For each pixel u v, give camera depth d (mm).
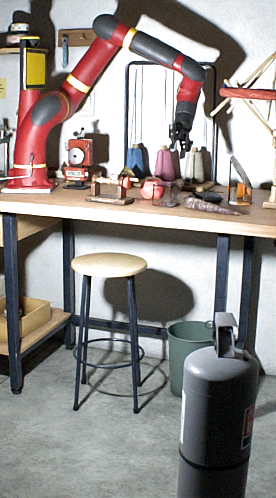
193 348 2633
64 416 2554
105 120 2946
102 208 2286
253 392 1630
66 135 3032
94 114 2958
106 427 2478
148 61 2812
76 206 2314
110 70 2882
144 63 2781
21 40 2488
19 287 3318
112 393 2761
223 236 2242
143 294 3079
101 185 2766
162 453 2299
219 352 1536
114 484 2103
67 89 2676
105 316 3179
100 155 2995
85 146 2621
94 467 2202
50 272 3232
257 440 2382
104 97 2922
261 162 2741
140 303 3096
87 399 2702
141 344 3145
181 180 2820
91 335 3232
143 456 2278
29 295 3307
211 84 2739
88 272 2450
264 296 2872
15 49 2747
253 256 2849
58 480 2116
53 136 3056
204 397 1604
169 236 2967
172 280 3011
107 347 3215
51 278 3237
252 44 2636
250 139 2735
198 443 1643
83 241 3127
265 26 2598
